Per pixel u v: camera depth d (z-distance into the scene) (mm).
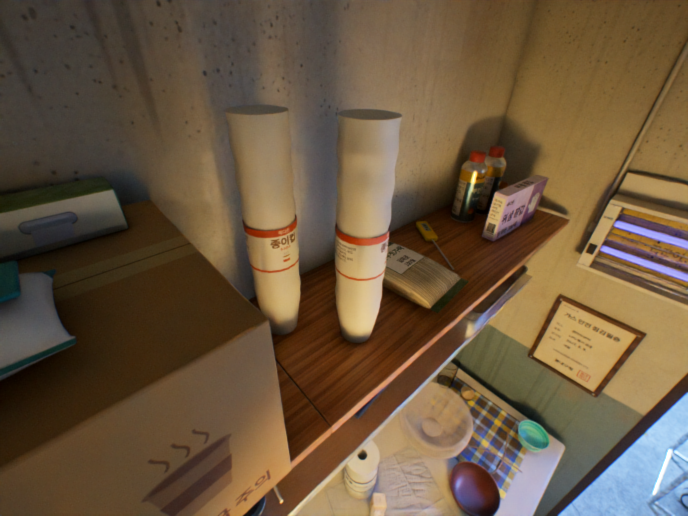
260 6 416
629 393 1037
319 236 678
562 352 1153
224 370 222
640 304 930
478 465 1088
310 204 622
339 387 460
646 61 755
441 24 655
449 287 618
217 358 213
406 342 534
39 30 299
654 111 764
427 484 1084
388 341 535
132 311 237
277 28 442
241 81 439
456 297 635
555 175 980
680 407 2237
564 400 1220
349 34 521
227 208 506
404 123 709
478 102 882
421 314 591
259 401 266
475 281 680
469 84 816
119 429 182
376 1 529
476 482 1084
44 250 298
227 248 537
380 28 557
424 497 1052
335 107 564
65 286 260
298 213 611
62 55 315
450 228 883
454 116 831
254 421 273
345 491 1062
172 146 416
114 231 333
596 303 1018
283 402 439
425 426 1233
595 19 795
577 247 1003
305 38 474
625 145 835
